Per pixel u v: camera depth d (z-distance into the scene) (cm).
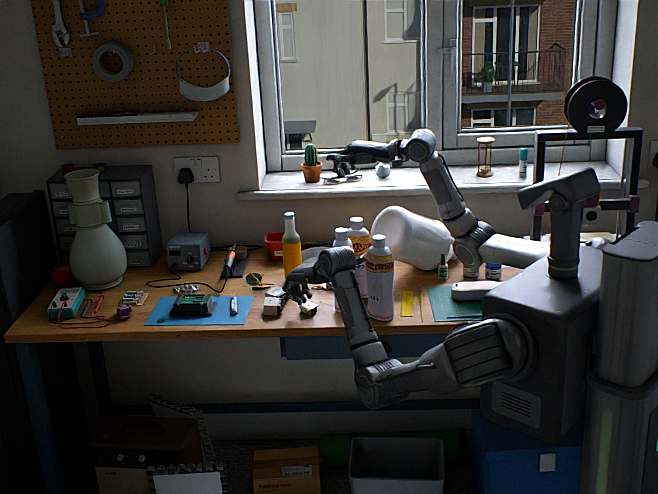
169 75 258.6
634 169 237.2
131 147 270.3
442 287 241.7
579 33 273.7
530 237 249.5
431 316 225.3
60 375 271.1
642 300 152.7
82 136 267.0
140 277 259.4
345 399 302.8
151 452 257.5
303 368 298.7
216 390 303.5
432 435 287.9
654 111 259.3
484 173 276.5
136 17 252.4
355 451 280.8
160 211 278.2
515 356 158.9
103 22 253.3
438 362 163.3
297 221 277.6
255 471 275.4
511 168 283.6
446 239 247.5
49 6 252.1
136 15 252.1
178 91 260.4
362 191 269.3
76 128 266.1
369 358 198.6
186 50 255.5
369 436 288.9
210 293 245.9
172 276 258.9
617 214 272.4
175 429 265.2
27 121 268.3
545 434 166.5
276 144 289.1
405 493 260.9
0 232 230.5
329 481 284.4
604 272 155.7
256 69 274.5
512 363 159.4
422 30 274.3
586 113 226.1
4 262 232.4
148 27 253.3
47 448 243.0
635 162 236.5
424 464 280.9
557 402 162.6
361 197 273.6
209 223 279.1
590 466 169.2
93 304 242.6
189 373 301.3
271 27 274.5
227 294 244.6
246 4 256.0
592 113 232.7
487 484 255.9
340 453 286.2
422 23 273.4
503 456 251.5
